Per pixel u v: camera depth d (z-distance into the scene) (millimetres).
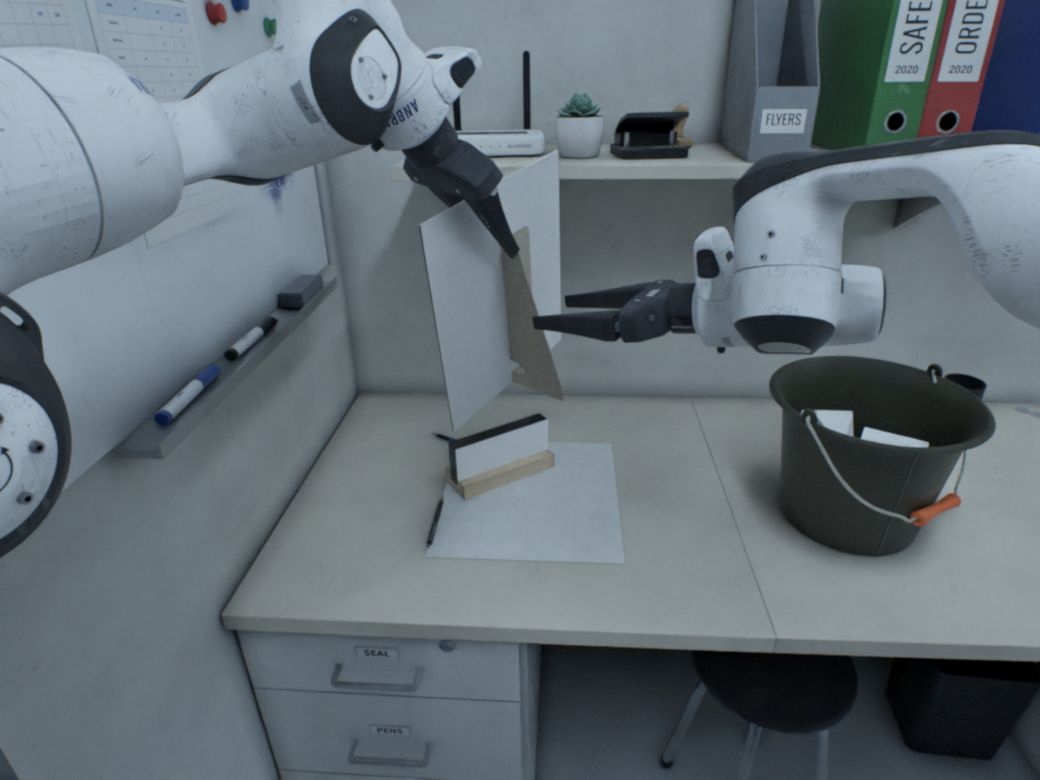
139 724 769
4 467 246
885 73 948
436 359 1537
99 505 699
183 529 858
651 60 1223
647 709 1603
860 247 1353
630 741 1528
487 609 948
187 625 869
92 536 689
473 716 1039
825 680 1154
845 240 1348
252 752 1058
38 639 617
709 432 1386
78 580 669
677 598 961
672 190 1327
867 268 633
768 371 1493
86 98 316
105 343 687
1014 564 1009
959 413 1022
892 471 930
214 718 940
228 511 975
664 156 1081
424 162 663
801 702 1116
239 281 971
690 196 1330
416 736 1072
